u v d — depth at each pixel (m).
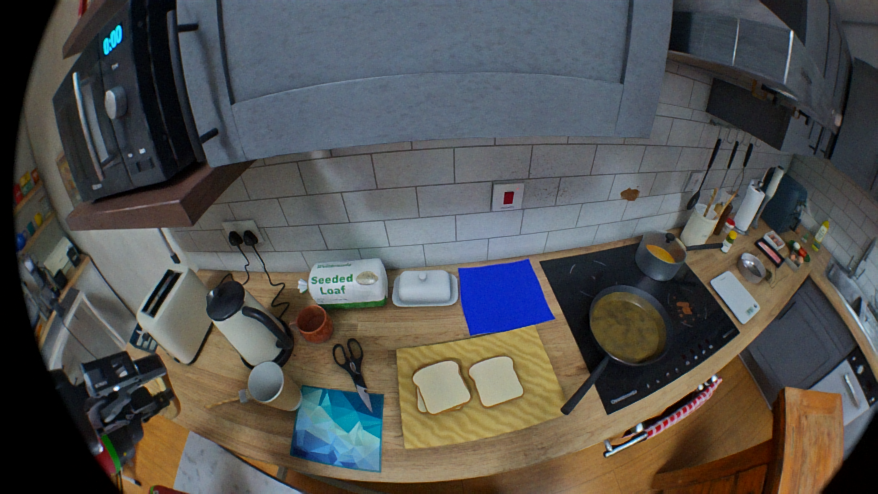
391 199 0.673
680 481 0.443
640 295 0.658
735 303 0.581
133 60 0.106
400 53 0.227
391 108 0.248
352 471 0.308
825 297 0.467
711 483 0.288
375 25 0.207
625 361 0.519
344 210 0.667
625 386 0.465
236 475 0.234
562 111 0.277
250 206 0.603
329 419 0.399
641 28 0.230
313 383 0.466
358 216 0.684
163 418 0.474
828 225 0.639
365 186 0.640
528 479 0.768
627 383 0.471
